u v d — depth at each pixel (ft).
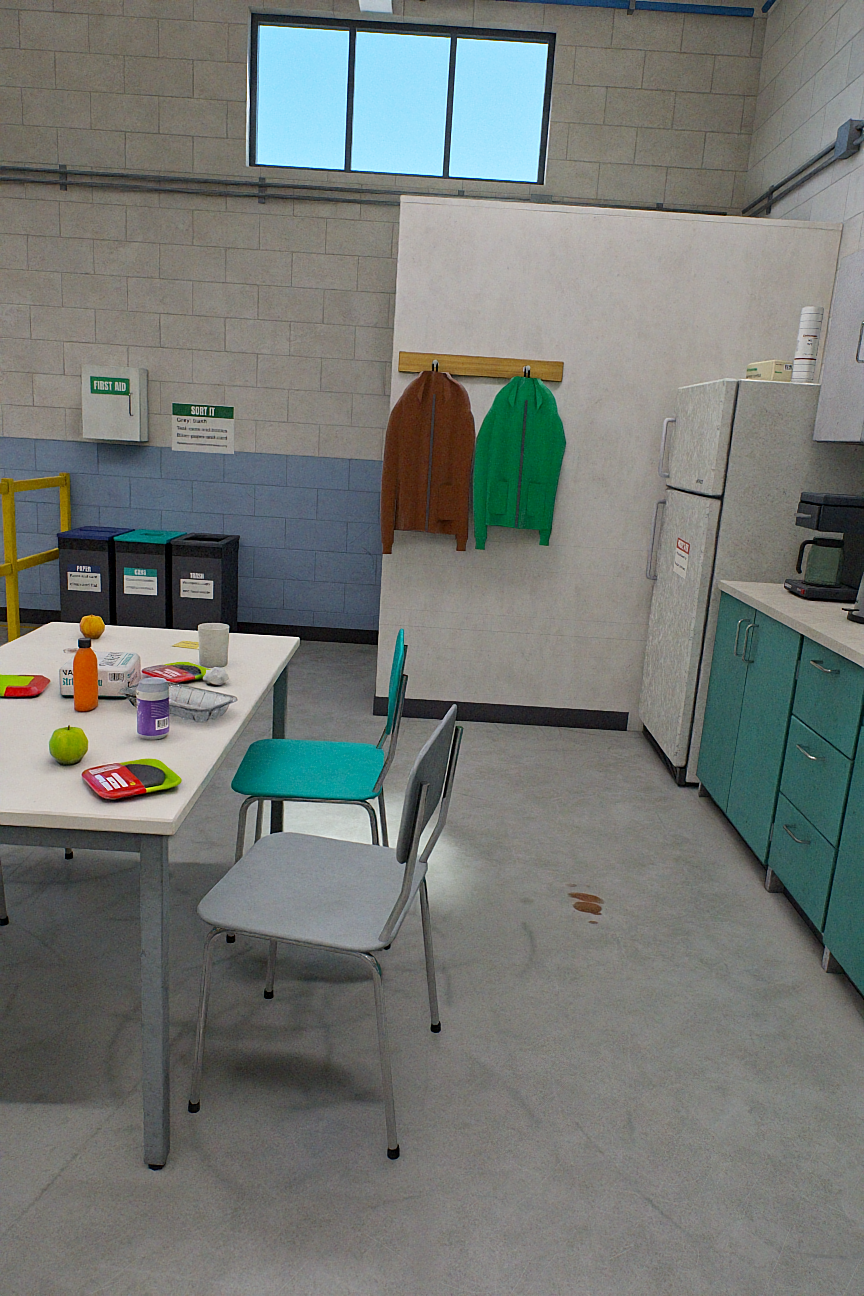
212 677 7.438
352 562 19.286
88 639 6.543
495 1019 7.233
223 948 7.972
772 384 11.191
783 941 8.671
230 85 17.220
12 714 6.456
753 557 11.683
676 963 8.184
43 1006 7.043
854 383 10.098
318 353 18.318
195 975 7.559
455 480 13.591
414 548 14.171
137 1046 6.662
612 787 12.314
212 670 7.457
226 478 18.910
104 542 17.658
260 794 7.731
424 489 13.619
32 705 6.680
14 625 16.749
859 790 7.643
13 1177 5.459
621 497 13.956
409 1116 6.147
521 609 14.375
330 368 18.382
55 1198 5.332
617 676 14.609
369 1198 5.470
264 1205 5.374
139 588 17.863
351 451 18.756
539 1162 5.825
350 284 18.011
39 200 17.720
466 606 14.373
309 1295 4.835
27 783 5.280
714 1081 6.679
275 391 18.497
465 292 13.299
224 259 17.930
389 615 14.420
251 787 7.824
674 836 10.876
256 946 8.034
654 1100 6.445
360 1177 5.620
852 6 13.187
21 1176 5.470
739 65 17.048
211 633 7.912
